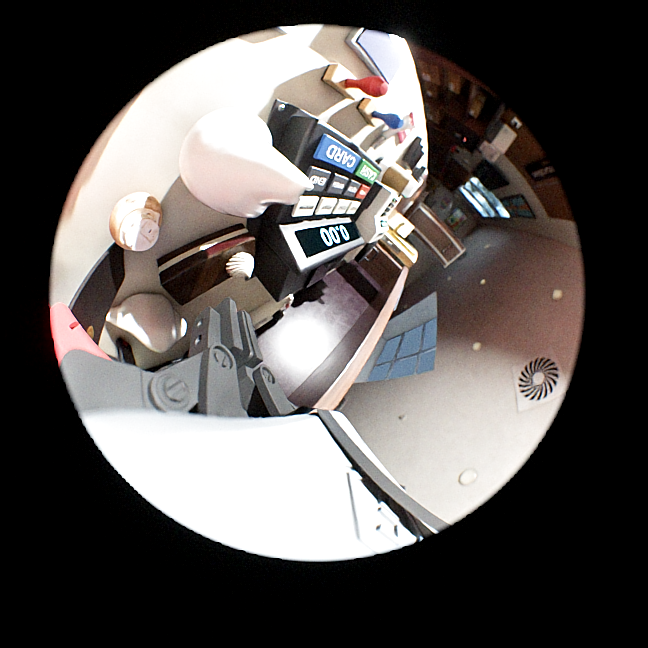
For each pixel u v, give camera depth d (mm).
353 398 2596
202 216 111
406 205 844
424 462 507
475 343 1137
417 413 1157
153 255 87
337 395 243
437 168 2063
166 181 54
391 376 3360
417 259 5537
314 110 78
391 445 981
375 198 307
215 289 216
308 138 82
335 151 107
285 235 165
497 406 363
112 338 61
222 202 58
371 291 832
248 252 164
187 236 112
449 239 1410
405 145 213
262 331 460
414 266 5776
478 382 751
